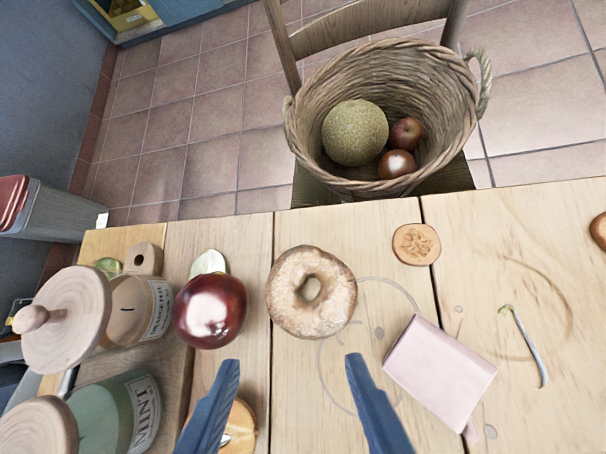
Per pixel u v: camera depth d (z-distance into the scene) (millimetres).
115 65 1909
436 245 213
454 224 219
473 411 182
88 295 191
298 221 266
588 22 960
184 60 1670
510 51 1015
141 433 206
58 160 1494
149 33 1811
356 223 246
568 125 881
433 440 184
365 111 469
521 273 196
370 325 217
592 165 829
